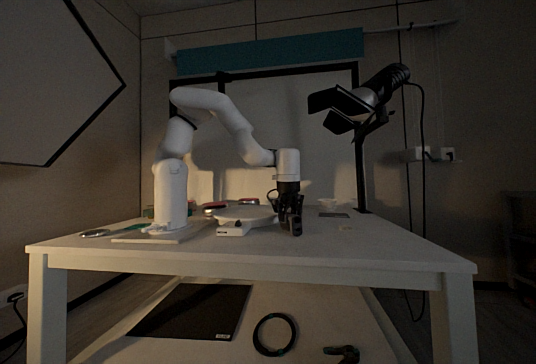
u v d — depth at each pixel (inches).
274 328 24.69
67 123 24.10
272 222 23.71
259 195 46.40
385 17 47.00
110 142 46.55
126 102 51.33
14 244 30.38
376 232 20.04
